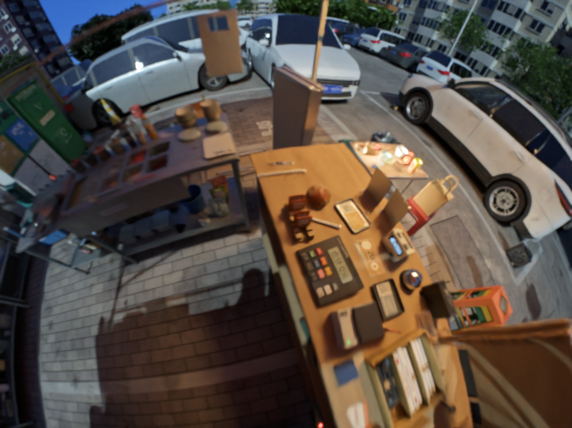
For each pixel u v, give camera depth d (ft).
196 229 4.576
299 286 1.749
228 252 5.099
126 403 3.410
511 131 3.823
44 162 4.906
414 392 1.208
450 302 1.352
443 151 7.734
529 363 0.518
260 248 5.138
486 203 5.918
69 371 3.542
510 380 0.645
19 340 3.636
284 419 3.450
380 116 8.730
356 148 4.309
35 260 5.062
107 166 2.835
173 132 3.100
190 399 3.602
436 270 4.818
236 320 4.390
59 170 5.921
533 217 3.624
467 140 5.764
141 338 4.140
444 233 5.377
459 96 4.975
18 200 2.321
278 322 4.370
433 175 6.674
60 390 3.237
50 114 4.759
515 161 3.758
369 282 1.752
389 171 4.018
